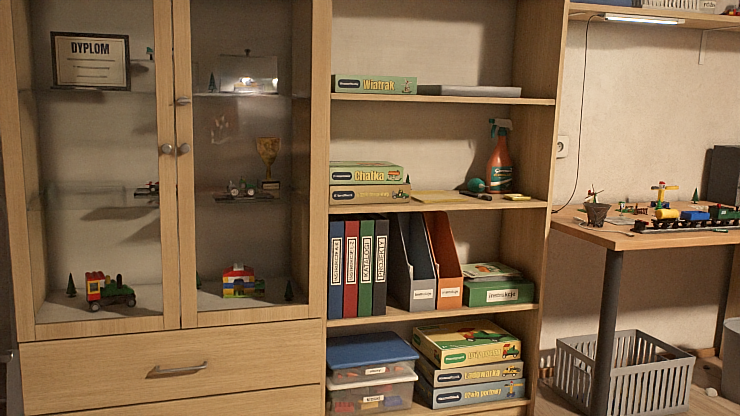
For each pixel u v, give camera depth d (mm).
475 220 2365
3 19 1445
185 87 1593
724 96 2646
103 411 1685
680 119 2599
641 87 2511
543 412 2330
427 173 2269
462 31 2207
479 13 2213
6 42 1456
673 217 2004
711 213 2075
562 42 2006
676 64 2542
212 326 1742
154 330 1685
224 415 1792
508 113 2322
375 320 1991
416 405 2171
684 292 2785
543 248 2135
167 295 1678
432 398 2139
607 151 2520
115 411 1695
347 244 1929
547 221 2117
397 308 2082
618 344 2584
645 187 2611
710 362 2824
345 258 1936
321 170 1742
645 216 2274
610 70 2453
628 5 2169
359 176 1944
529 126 2193
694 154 2656
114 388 1682
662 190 2441
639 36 2464
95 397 1672
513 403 2218
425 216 2271
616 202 2581
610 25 2415
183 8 1557
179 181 1632
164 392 1726
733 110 2675
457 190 2305
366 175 1949
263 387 1812
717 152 2617
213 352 1747
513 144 2297
